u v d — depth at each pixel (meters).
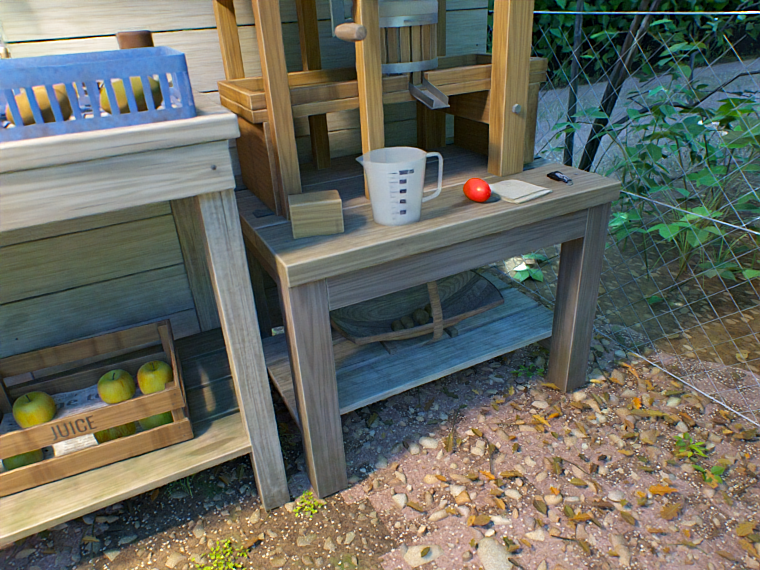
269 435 1.149
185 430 1.141
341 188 1.341
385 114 1.642
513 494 1.238
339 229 1.074
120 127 0.797
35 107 0.745
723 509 1.181
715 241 2.213
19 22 1.170
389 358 1.437
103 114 0.912
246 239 1.327
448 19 1.614
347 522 1.199
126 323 1.530
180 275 1.547
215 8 1.247
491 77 1.287
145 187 0.829
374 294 1.095
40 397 1.204
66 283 1.419
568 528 1.160
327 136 1.475
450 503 1.235
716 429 1.395
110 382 1.240
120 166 0.802
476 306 1.509
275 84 1.037
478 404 1.522
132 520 1.236
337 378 1.372
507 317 1.586
